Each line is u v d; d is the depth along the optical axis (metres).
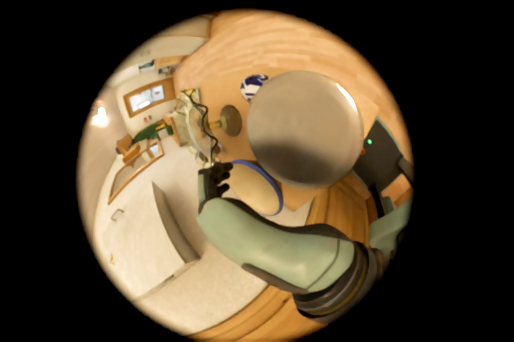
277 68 0.086
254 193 0.245
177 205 0.303
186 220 0.271
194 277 0.144
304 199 0.246
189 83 1.204
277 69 0.088
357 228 0.288
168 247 0.129
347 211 0.401
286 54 0.261
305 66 0.276
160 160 0.488
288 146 0.065
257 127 0.073
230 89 0.181
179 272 0.113
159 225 0.157
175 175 0.406
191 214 0.289
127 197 0.256
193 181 0.390
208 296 0.106
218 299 0.103
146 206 0.180
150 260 0.086
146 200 0.193
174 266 0.102
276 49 0.251
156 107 1.709
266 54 0.340
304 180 0.070
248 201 0.243
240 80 0.147
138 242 0.100
